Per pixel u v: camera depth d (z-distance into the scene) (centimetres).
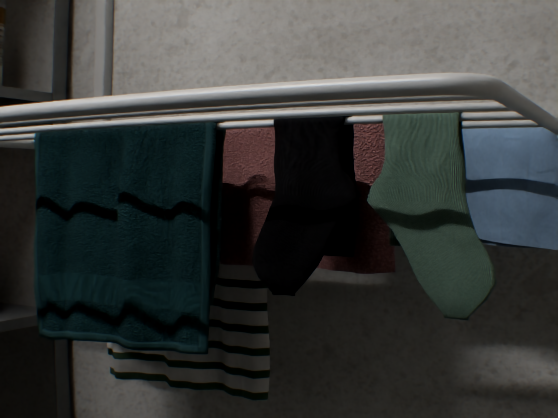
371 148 85.9
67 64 133.9
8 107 66.7
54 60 128.7
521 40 98.2
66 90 134.1
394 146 76.0
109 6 127.7
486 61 100.5
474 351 102.1
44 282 97.3
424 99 58.3
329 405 112.0
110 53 128.4
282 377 115.5
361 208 85.3
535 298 98.2
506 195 85.8
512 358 99.7
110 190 93.1
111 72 129.0
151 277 89.7
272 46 115.0
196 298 86.7
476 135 87.3
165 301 89.6
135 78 126.9
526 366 98.8
